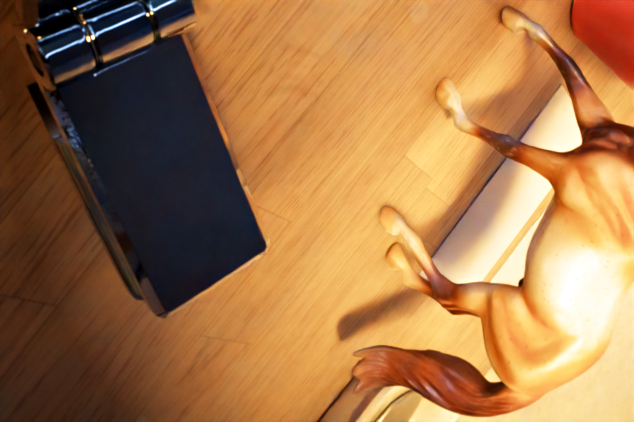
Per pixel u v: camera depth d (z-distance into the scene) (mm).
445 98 361
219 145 215
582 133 348
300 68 280
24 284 233
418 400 577
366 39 301
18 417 261
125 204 197
